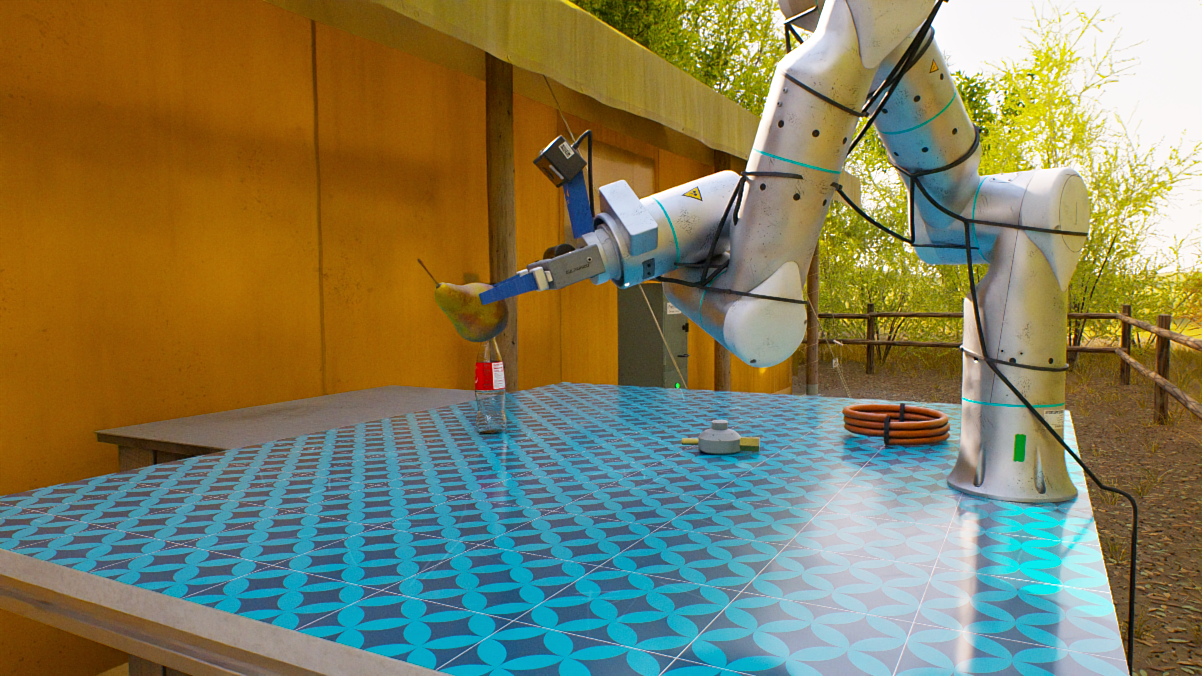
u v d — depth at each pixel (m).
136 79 2.068
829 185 0.896
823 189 0.893
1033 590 0.724
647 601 0.706
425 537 0.894
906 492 1.072
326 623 0.665
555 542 0.872
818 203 0.898
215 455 1.351
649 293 3.443
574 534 0.900
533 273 0.914
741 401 1.941
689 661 0.592
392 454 1.347
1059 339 1.029
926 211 1.081
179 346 2.188
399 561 0.815
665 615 0.676
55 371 1.913
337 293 2.676
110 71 2.009
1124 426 5.963
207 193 2.252
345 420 1.813
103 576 0.779
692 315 1.023
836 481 1.136
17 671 1.858
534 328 3.749
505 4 2.613
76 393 1.957
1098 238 9.232
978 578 0.755
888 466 1.228
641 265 0.967
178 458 1.629
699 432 1.529
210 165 2.259
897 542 0.863
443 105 3.134
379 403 2.081
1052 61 9.675
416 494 1.082
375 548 0.857
